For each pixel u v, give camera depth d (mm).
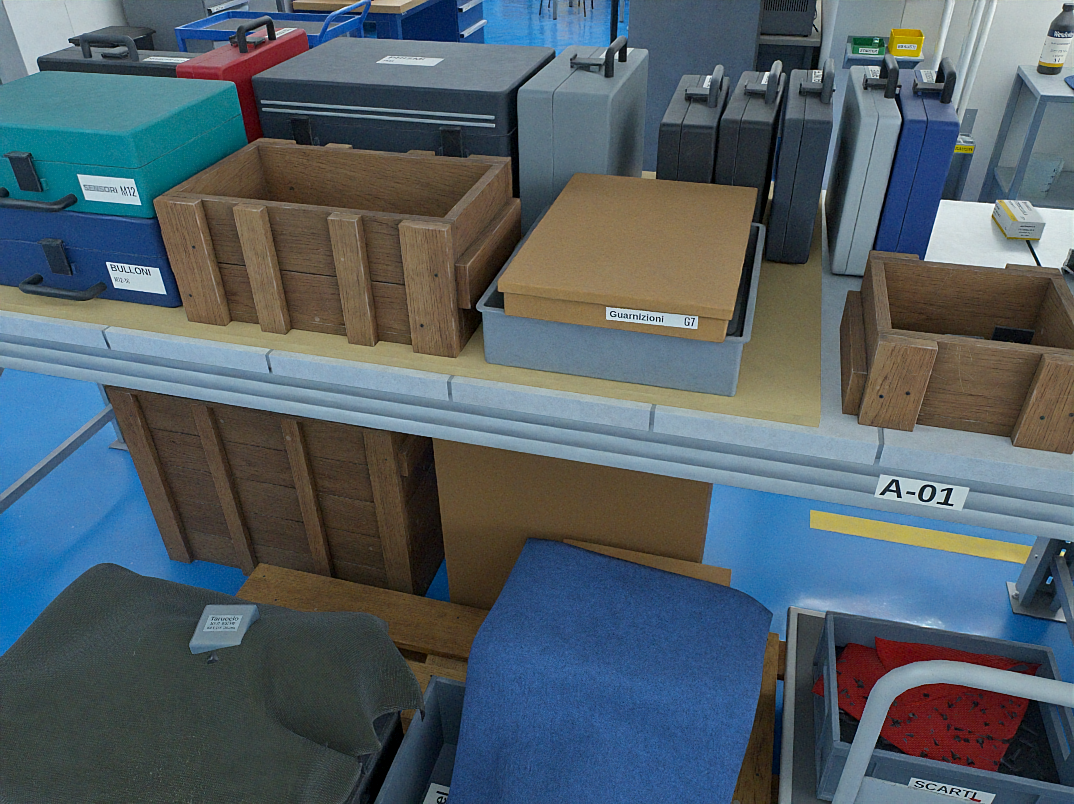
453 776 1511
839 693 1556
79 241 1353
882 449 1093
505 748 1496
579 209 1318
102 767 1195
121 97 1372
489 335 1200
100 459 2779
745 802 1635
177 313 1370
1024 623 2165
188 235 1248
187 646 1235
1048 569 2201
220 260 1284
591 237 1230
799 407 1129
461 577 2061
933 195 1341
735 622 1583
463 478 1868
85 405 3038
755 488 1184
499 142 1489
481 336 1296
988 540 2412
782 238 1447
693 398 1150
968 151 3386
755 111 1407
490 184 1277
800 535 2440
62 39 5293
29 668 1337
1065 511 1073
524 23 8539
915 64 3338
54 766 1213
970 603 2222
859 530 2453
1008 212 1612
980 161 3533
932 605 2218
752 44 4006
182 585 1489
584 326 1148
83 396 3086
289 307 1299
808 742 1579
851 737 1490
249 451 2072
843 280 1468
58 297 1371
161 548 2434
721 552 2388
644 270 1138
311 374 1289
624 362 1163
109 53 1740
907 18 3314
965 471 1076
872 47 3227
